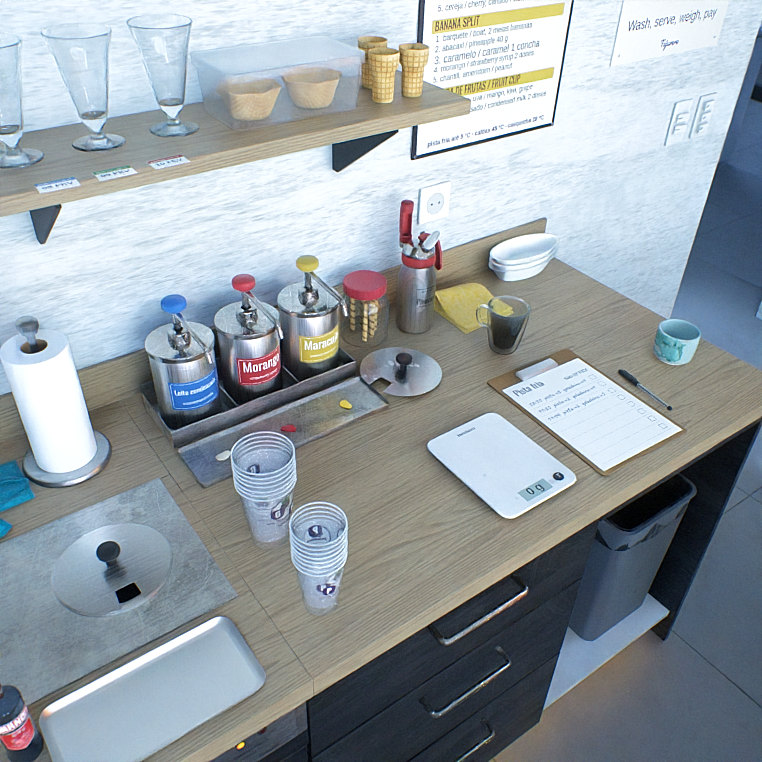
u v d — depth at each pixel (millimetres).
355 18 1334
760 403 1485
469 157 1672
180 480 1274
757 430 1617
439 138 1581
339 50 1348
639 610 2023
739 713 1923
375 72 1233
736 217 4316
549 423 1413
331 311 1400
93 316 1332
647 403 1471
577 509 1246
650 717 1908
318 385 1465
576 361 1576
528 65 1623
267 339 1345
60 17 1064
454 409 1445
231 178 1352
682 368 1572
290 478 1096
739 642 2089
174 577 1113
